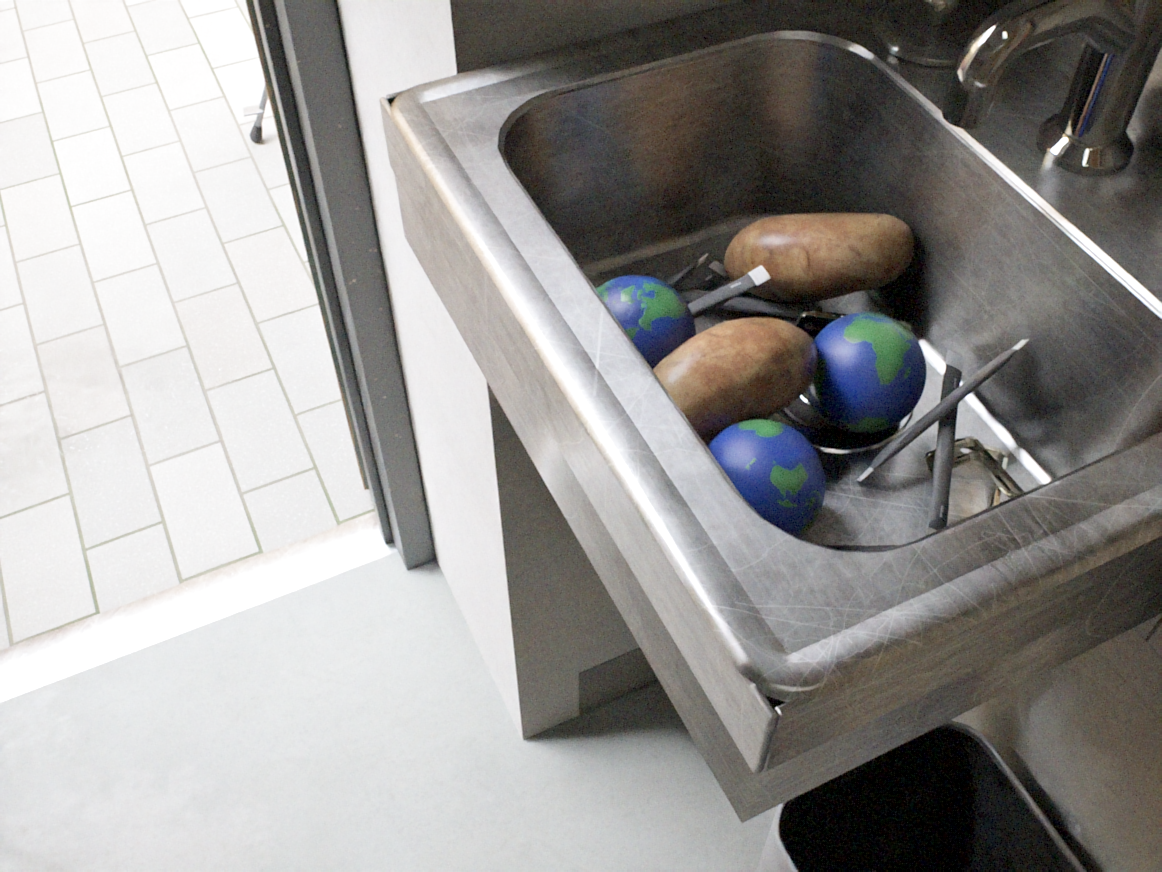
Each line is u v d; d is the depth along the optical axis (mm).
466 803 1235
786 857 858
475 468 982
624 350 487
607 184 666
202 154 1975
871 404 578
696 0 668
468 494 1059
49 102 2079
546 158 634
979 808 959
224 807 1231
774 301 672
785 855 859
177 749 1274
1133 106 546
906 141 627
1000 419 618
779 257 635
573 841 1208
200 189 1913
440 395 1018
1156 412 513
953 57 623
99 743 1278
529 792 1243
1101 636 499
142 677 1331
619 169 663
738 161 699
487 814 1227
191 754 1270
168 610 1385
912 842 1100
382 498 1379
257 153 1976
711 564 416
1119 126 552
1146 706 772
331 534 1458
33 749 1272
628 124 645
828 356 584
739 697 400
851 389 577
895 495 591
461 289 592
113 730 1288
